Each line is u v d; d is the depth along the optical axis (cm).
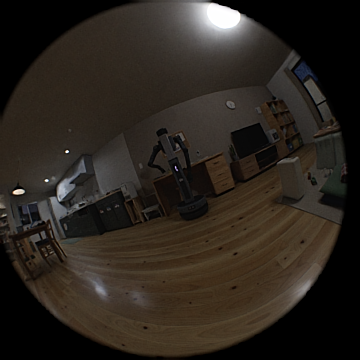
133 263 76.7
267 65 81.4
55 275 42.2
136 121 235.6
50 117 81.8
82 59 42.1
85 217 214.5
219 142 213.4
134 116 213.4
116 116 185.2
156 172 240.3
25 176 113.9
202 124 218.2
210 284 35.0
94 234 211.7
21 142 55.2
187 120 223.7
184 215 137.6
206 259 56.3
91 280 51.0
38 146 101.6
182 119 225.6
